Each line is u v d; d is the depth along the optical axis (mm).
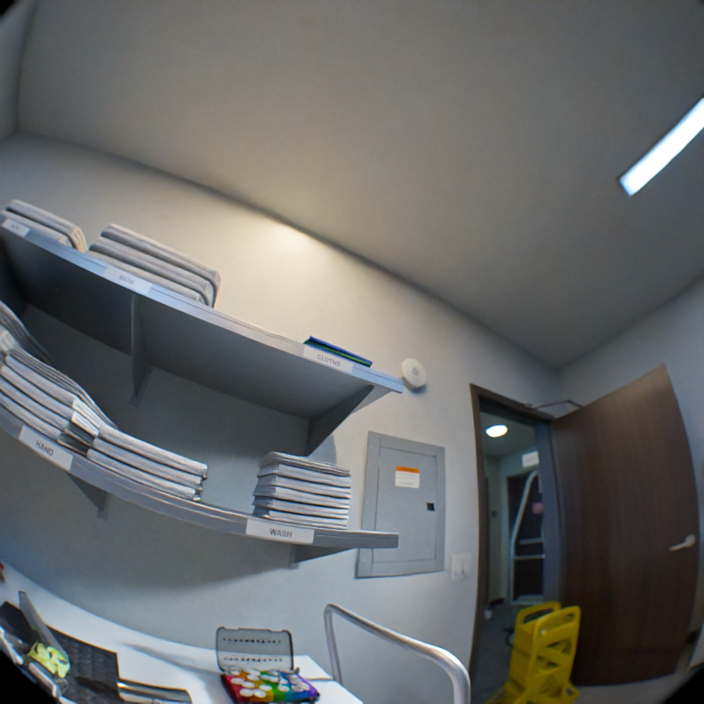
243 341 581
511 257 1417
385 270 1567
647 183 864
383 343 1284
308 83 833
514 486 3757
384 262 1542
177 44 614
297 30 651
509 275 1517
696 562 393
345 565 725
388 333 1332
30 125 618
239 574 572
